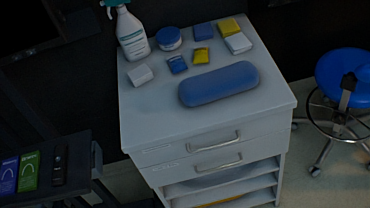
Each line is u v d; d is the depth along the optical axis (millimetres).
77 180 862
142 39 1040
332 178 1514
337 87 1247
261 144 987
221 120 848
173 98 936
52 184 848
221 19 1156
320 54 1731
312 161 1603
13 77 812
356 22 1594
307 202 1464
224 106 877
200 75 906
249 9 1430
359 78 1029
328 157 1596
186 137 864
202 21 1164
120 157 1707
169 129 862
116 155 1687
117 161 1730
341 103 1191
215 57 1020
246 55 998
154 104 935
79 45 1137
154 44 1132
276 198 1401
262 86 898
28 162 926
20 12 582
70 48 1138
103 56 1197
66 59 1171
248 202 1423
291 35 1590
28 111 880
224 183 1185
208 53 1040
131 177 1764
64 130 1464
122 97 983
